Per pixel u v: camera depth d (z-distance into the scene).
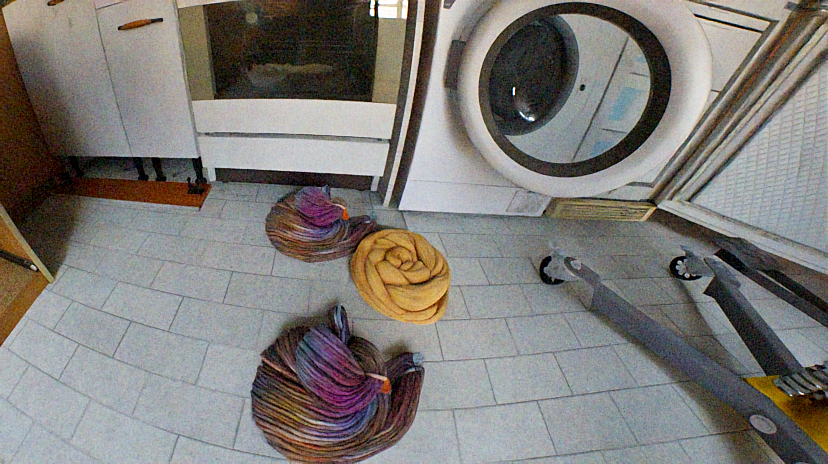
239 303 0.595
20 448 0.295
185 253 0.741
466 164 0.643
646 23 0.170
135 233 0.823
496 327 0.429
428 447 0.285
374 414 0.321
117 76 0.776
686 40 0.136
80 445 0.322
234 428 0.366
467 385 0.352
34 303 0.590
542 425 0.246
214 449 0.336
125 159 1.286
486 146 0.485
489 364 0.370
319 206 0.699
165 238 0.797
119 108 0.843
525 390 0.304
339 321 0.469
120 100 0.825
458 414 0.315
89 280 0.665
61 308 0.583
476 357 0.391
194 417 0.384
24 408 0.361
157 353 0.495
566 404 0.254
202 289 0.635
